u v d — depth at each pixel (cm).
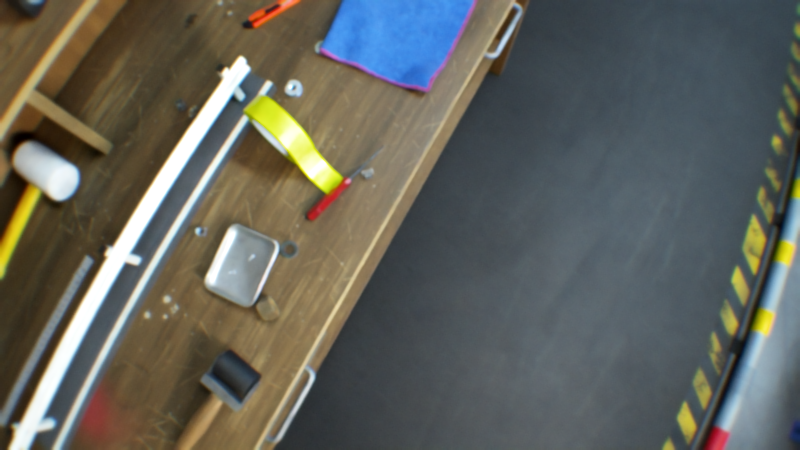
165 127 68.1
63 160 63.2
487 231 146.5
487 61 138.2
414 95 69.1
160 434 58.8
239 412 59.6
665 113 155.6
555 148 152.4
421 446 133.0
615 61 159.7
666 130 154.2
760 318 134.3
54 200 65.7
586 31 162.2
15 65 47.0
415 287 142.9
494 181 149.9
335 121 68.2
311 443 133.0
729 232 146.7
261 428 59.2
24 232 64.6
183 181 64.8
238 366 57.8
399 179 66.4
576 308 141.5
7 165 66.1
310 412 134.9
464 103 135.2
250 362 61.0
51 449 56.5
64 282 63.0
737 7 166.7
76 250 64.0
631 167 151.2
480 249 145.4
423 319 140.9
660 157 152.1
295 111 68.6
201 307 62.5
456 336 139.8
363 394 136.2
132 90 69.5
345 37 70.3
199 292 62.9
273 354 61.3
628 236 146.3
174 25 72.0
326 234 64.7
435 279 143.4
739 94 157.9
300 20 71.9
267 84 68.0
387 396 136.1
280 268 63.7
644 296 142.3
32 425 52.2
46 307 62.2
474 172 150.5
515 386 136.7
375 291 142.6
